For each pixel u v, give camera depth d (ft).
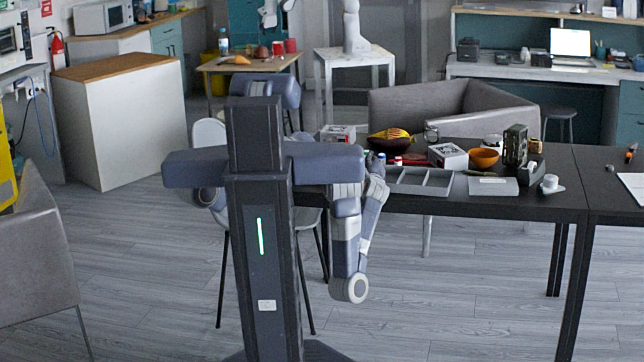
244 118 5.041
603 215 6.535
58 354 8.351
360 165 5.465
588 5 18.405
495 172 7.633
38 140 14.241
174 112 14.877
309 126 17.764
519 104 10.766
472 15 14.718
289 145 5.753
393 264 10.566
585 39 13.598
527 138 7.757
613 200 6.719
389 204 7.119
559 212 6.645
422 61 20.449
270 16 14.526
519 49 14.730
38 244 7.284
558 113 13.152
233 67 13.853
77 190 14.092
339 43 20.957
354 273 6.041
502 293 9.542
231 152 5.148
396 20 20.246
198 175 5.508
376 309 9.351
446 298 9.522
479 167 7.783
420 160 8.102
